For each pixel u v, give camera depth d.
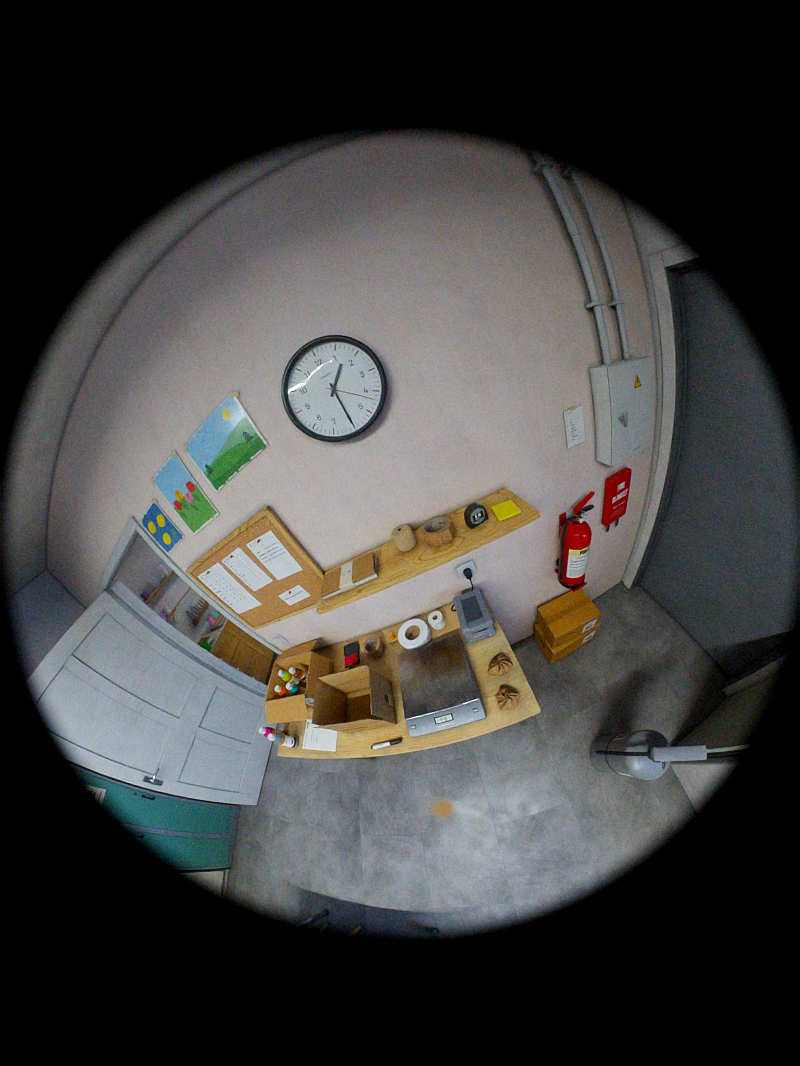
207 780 0.770
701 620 0.643
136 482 0.521
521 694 0.596
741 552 0.380
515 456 0.700
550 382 0.562
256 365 0.450
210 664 1.368
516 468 0.725
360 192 0.203
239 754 1.128
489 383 0.562
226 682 1.400
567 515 0.873
